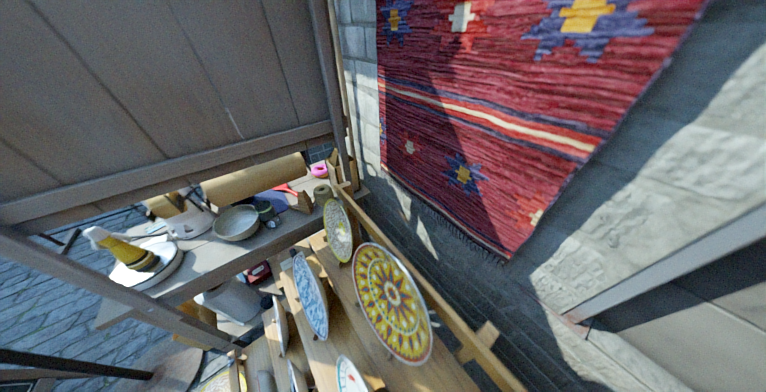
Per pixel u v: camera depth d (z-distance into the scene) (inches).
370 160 37.79
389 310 16.79
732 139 8.41
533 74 11.32
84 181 15.18
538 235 17.05
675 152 9.69
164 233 29.10
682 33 7.47
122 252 21.89
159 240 27.57
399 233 40.60
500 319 25.72
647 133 10.15
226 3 14.94
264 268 44.89
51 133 13.28
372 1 21.35
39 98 12.37
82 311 48.57
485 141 15.47
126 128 15.15
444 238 28.55
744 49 7.53
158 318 23.13
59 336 44.46
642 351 16.42
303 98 21.67
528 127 12.55
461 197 20.01
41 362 25.13
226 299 32.71
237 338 36.73
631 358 16.32
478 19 12.66
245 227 29.74
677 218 10.54
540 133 12.19
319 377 18.19
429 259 34.76
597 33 8.91
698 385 14.43
